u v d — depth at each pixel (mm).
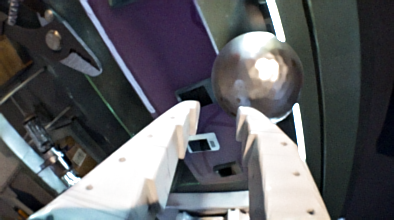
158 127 56
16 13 106
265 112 79
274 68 72
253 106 78
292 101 78
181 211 203
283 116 84
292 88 75
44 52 120
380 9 780
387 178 1568
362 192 1755
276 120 85
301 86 79
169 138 52
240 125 66
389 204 1880
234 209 182
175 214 211
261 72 73
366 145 1355
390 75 980
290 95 76
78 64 126
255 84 74
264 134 54
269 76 72
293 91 76
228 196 191
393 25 803
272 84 73
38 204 1457
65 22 106
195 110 66
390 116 1151
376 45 902
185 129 62
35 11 101
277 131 55
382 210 1983
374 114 1173
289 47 79
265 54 74
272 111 78
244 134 64
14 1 97
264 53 74
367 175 1575
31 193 1430
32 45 118
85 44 115
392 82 1002
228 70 79
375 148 1357
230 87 80
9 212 1181
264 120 60
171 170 56
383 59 936
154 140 51
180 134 59
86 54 117
